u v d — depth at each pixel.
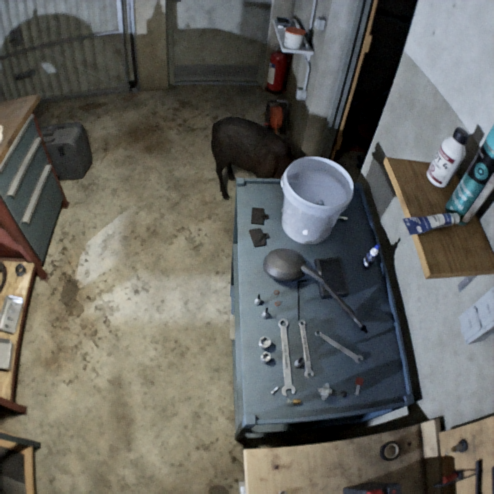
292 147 2.661
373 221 1.230
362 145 2.661
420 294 0.891
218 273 1.971
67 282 1.833
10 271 1.607
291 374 0.854
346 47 1.713
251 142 1.874
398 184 0.671
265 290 0.992
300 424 1.037
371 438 0.720
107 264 1.933
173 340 1.716
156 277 1.919
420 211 0.633
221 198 2.294
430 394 0.773
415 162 0.722
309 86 2.103
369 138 2.721
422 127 0.860
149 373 1.598
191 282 1.922
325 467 0.675
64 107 2.853
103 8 2.240
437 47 0.714
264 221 1.135
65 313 1.720
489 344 0.574
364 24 1.582
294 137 2.609
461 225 0.621
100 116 2.765
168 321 1.775
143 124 2.711
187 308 1.829
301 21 2.214
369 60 2.849
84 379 1.524
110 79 2.859
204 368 1.647
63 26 2.290
